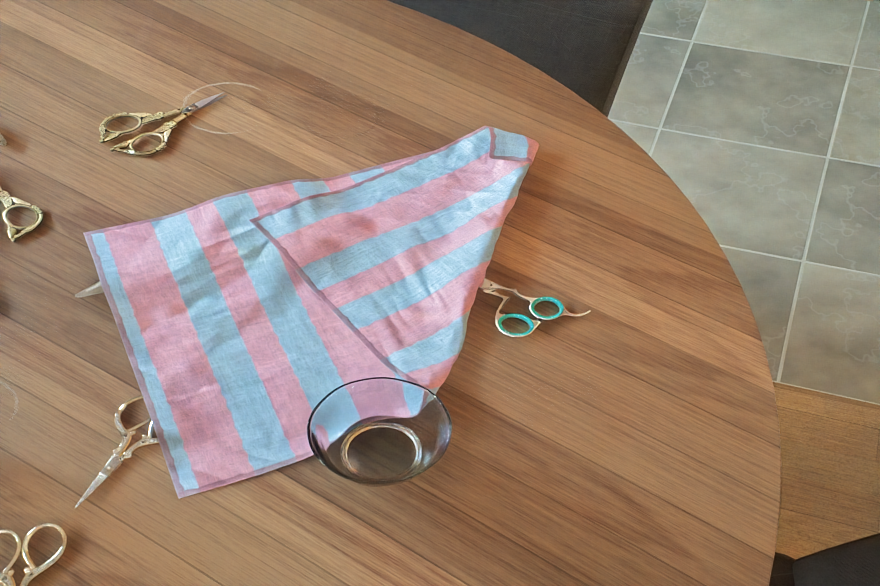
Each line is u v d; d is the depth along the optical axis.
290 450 0.711
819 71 2.012
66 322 0.772
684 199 0.864
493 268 0.814
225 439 0.715
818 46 2.054
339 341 0.766
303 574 0.661
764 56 2.035
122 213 0.837
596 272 0.815
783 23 2.093
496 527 0.683
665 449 0.722
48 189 0.849
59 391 0.736
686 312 0.793
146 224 0.829
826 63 2.025
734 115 1.938
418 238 0.823
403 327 0.774
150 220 0.832
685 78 1.995
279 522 0.681
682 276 0.814
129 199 0.846
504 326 0.780
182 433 0.714
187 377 0.744
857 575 0.858
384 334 0.770
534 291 0.801
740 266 1.723
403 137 0.899
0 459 0.705
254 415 0.727
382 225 0.833
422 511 0.688
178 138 0.889
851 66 2.021
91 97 0.914
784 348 1.626
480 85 0.941
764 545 0.683
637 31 1.120
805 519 1.456
